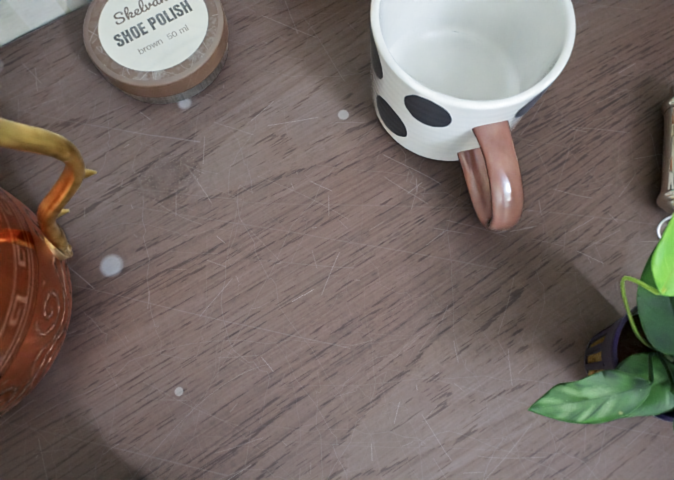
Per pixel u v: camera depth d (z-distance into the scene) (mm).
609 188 301
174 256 291
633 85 319
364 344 278
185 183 302
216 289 286
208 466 262
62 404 270
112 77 293
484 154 254
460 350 277
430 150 291
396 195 300
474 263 289
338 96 317
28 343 223
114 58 295
